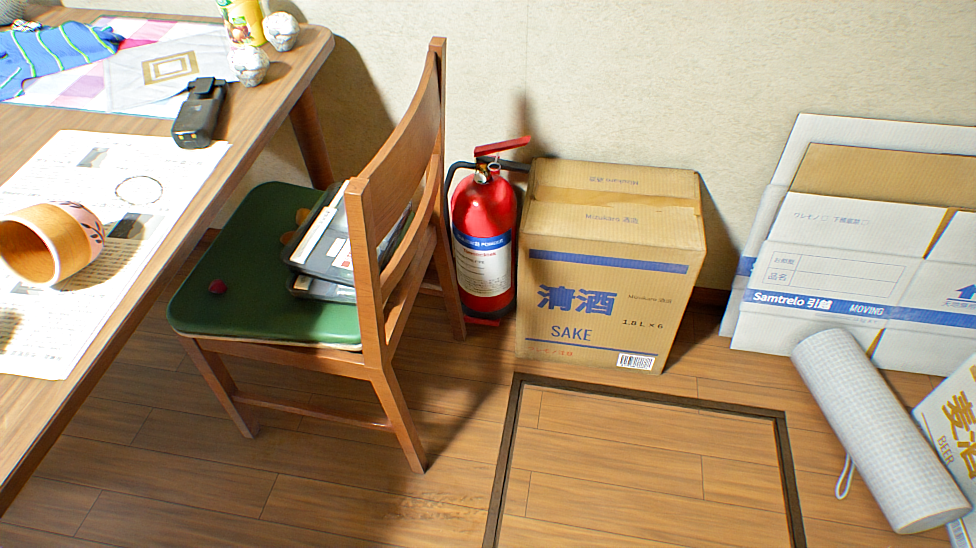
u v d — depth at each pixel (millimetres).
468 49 1171
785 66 1081
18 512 1257
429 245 1200
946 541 1177
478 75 1209
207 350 1105
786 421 1356
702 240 1137
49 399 613
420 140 862
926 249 1235
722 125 1192
